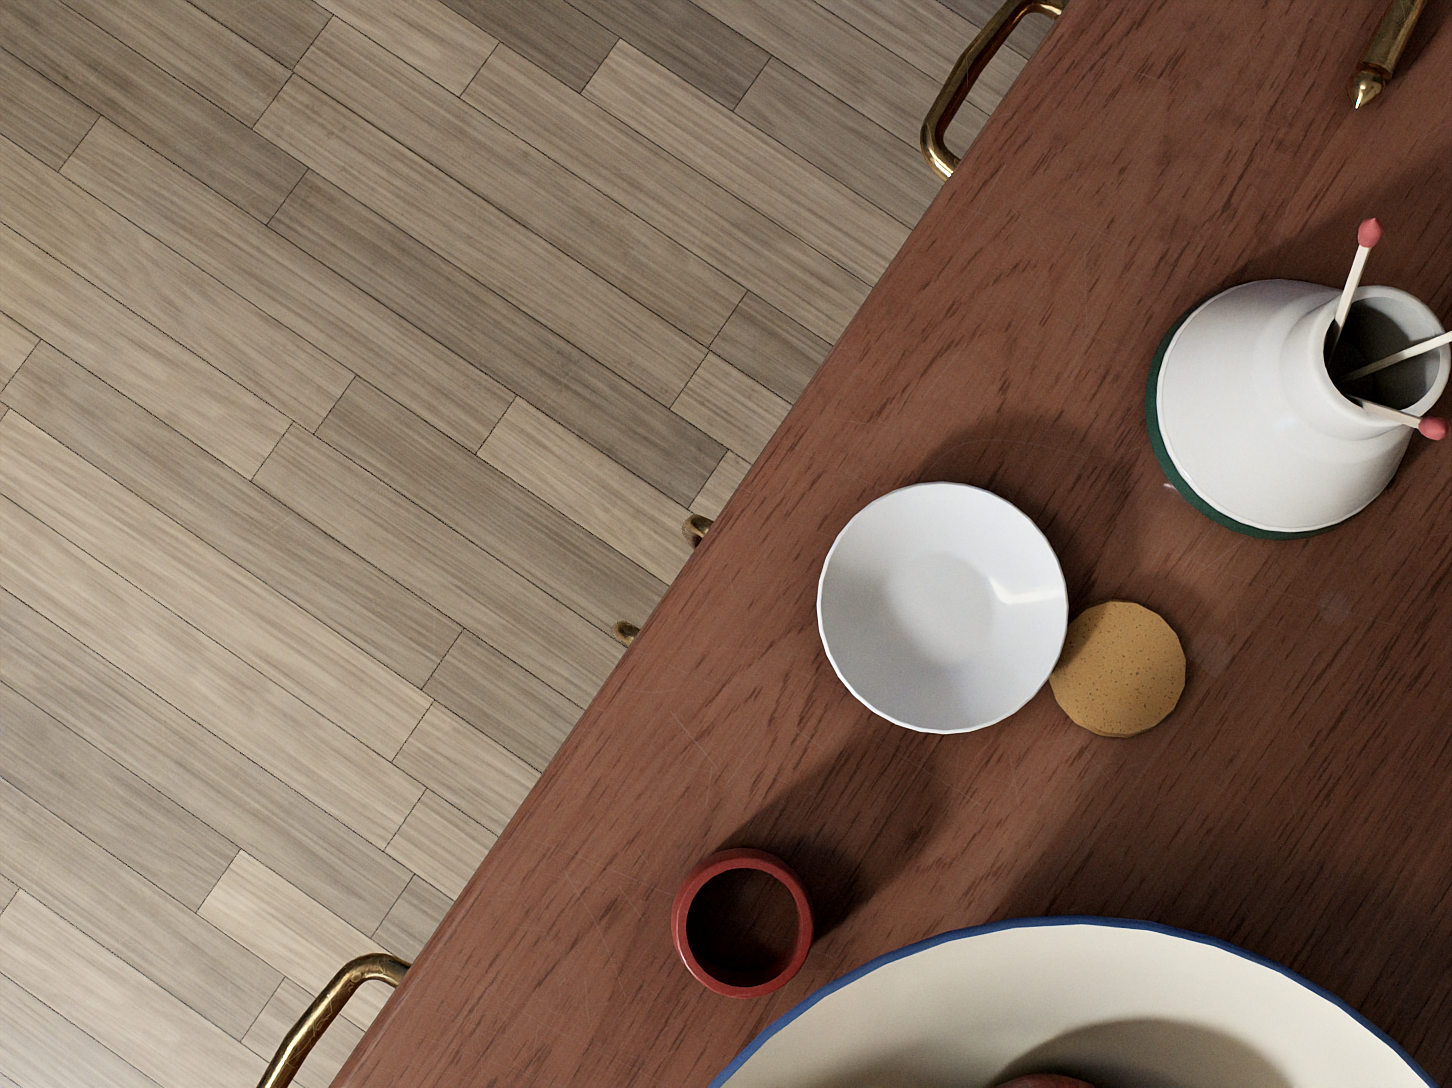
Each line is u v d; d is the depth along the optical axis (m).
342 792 1.358
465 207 1.423
